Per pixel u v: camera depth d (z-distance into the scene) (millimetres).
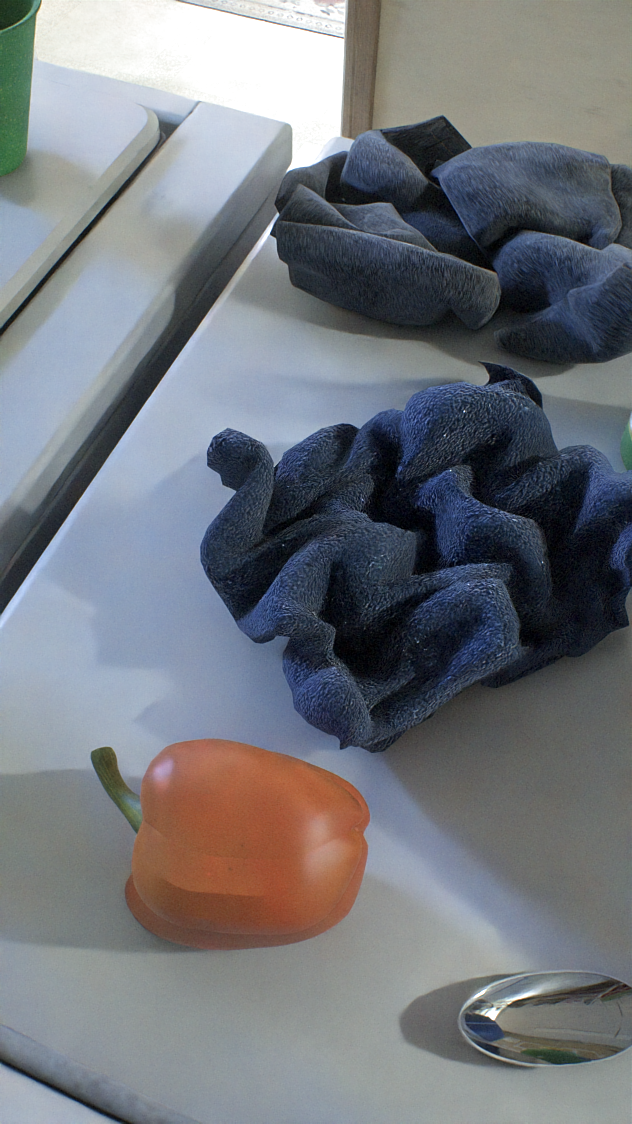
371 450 448
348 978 370
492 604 390
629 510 411
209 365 540
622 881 392
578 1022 361
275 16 2431
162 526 481
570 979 366
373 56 1704
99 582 463
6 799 406
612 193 563
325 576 408
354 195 591
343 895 348
